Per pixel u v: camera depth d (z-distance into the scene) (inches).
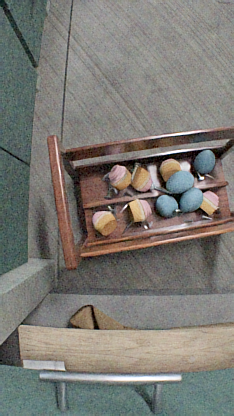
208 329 21.14
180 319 32.01
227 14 37.04
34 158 36.32
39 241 35.94
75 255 21.13
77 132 36.41
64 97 36.60
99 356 20.87
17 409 8.82
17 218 28.25
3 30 20.92
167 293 33.11
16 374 11.41
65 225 20.85
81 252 24.63
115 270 35.78
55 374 9.09
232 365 20.77
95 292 33.38
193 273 35.71
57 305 32.13
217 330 20.90
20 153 28.55
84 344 20.91
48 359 20.87
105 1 37.16
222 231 24.09
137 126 36.41
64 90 36.63
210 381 11.05
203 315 32.01
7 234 25.46
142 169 30.48
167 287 35.67
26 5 25.46
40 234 35.97
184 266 35.75
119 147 25.33
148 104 36.51
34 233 35.98
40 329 20.97
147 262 35.79
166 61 36.74
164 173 30.30
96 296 32.16
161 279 35.71
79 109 36.52
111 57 36.78
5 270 24.79
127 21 37.00
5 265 24.83
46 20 37.08
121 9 37.09
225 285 35.63
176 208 30.46
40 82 36.70
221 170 32.54
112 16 37.04
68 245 20.80
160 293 33.15
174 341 20.89
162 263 35.78
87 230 32.36
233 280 35.65
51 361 20.34
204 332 20.90
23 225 30.23
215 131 24.47
